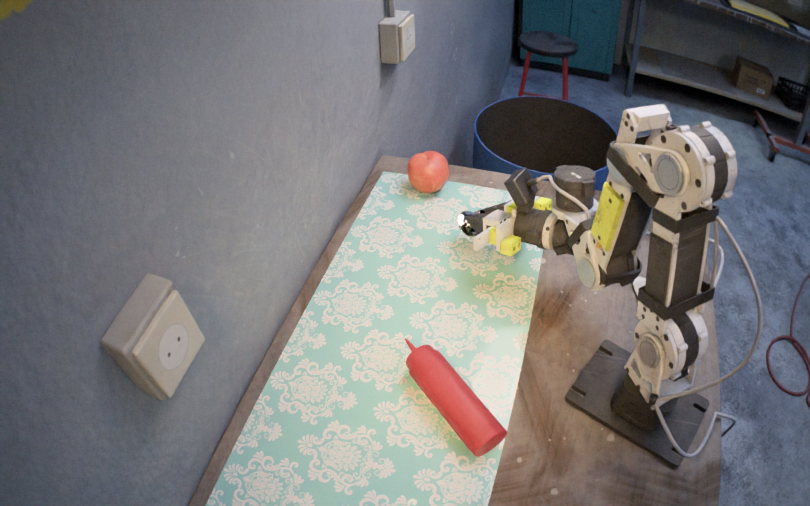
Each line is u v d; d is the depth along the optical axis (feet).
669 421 1.987
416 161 3.135
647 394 1.838
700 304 1.667
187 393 1.816
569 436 2.034
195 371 1.862
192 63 1.507
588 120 6.216
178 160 1.569
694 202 1.381
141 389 1.490
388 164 3.526
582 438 2.019
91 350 1.265
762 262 6.558
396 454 2.022
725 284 6.302
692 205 1.394
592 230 2.008
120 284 1.380
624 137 1.645
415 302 2.628
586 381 2.194
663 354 1.702
